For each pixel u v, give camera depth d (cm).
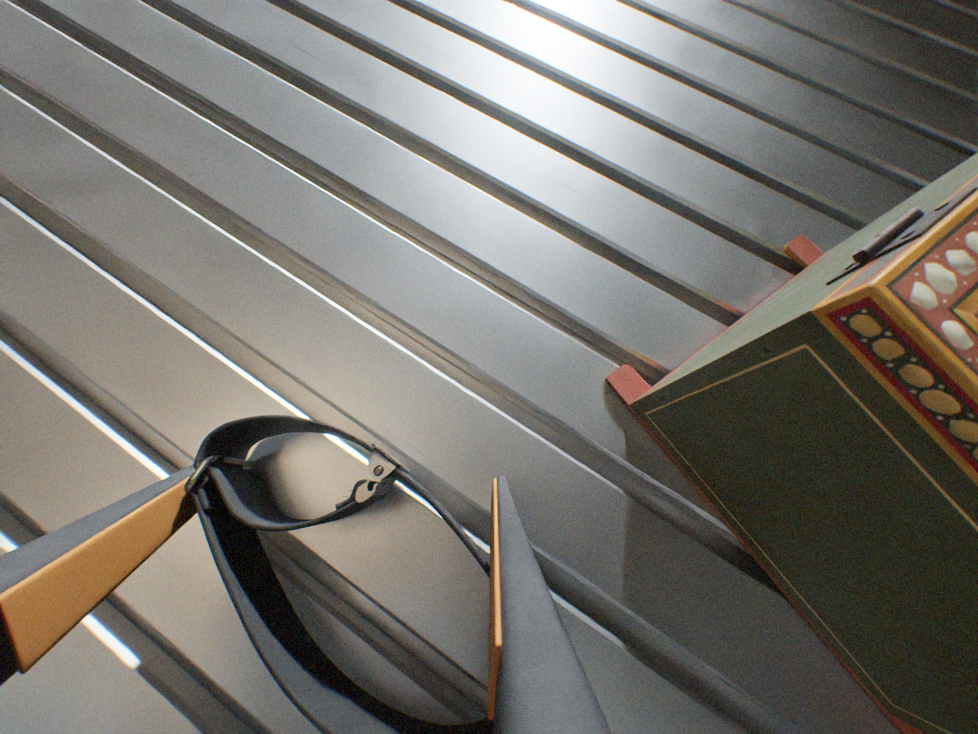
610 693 11.7
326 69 20.1
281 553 13.4
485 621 12.2
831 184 19.0
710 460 12.1
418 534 12.9
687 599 12.7
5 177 17.1
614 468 15.1
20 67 19.2
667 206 18.9
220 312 15.3
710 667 12.1
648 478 13.9
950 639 8.3
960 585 7.5
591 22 22.3
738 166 19.6
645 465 14.0
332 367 14.7
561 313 16.2
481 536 14.1
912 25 23.6
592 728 5.3
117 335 14.8
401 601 12.3
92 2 21.0
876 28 23.3
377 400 14.4
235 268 16.0
